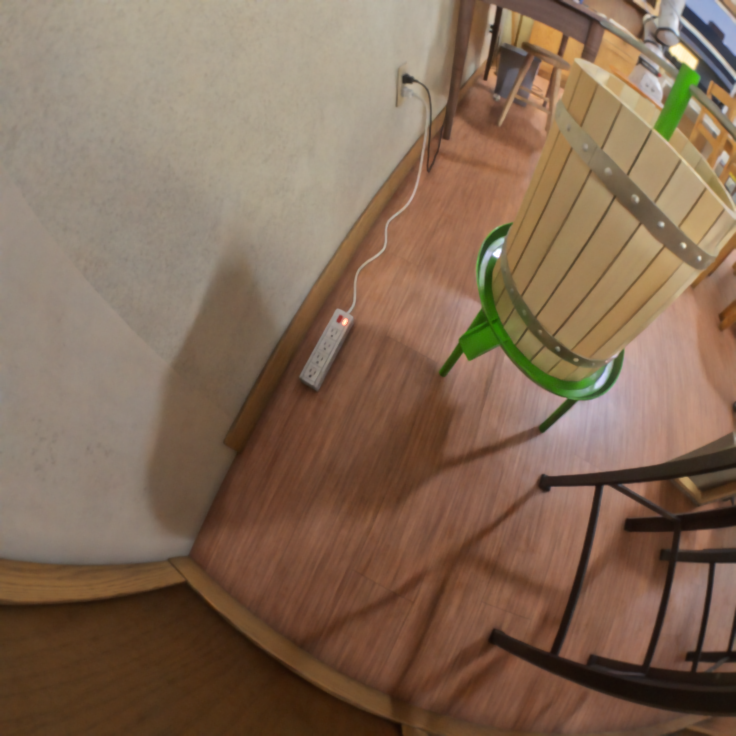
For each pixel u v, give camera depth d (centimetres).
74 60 8.7
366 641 49.8
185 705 18.8
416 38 62.3
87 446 24.8
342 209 71.0
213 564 54.5
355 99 53.2
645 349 77.7
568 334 36.1
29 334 14.7
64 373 20.0
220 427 55.0
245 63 26.4
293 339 71.1
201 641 32.8
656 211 17.4
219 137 29.4
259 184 40.6
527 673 44.3
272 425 67.8
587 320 32.3
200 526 57.3
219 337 46.1
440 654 48.2
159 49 15.8
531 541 57.3
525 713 39.6
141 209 23.8
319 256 69.9
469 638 49.4
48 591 14.6
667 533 53.0
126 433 31.3
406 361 74.6
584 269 28.6
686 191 13.7
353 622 51.4
